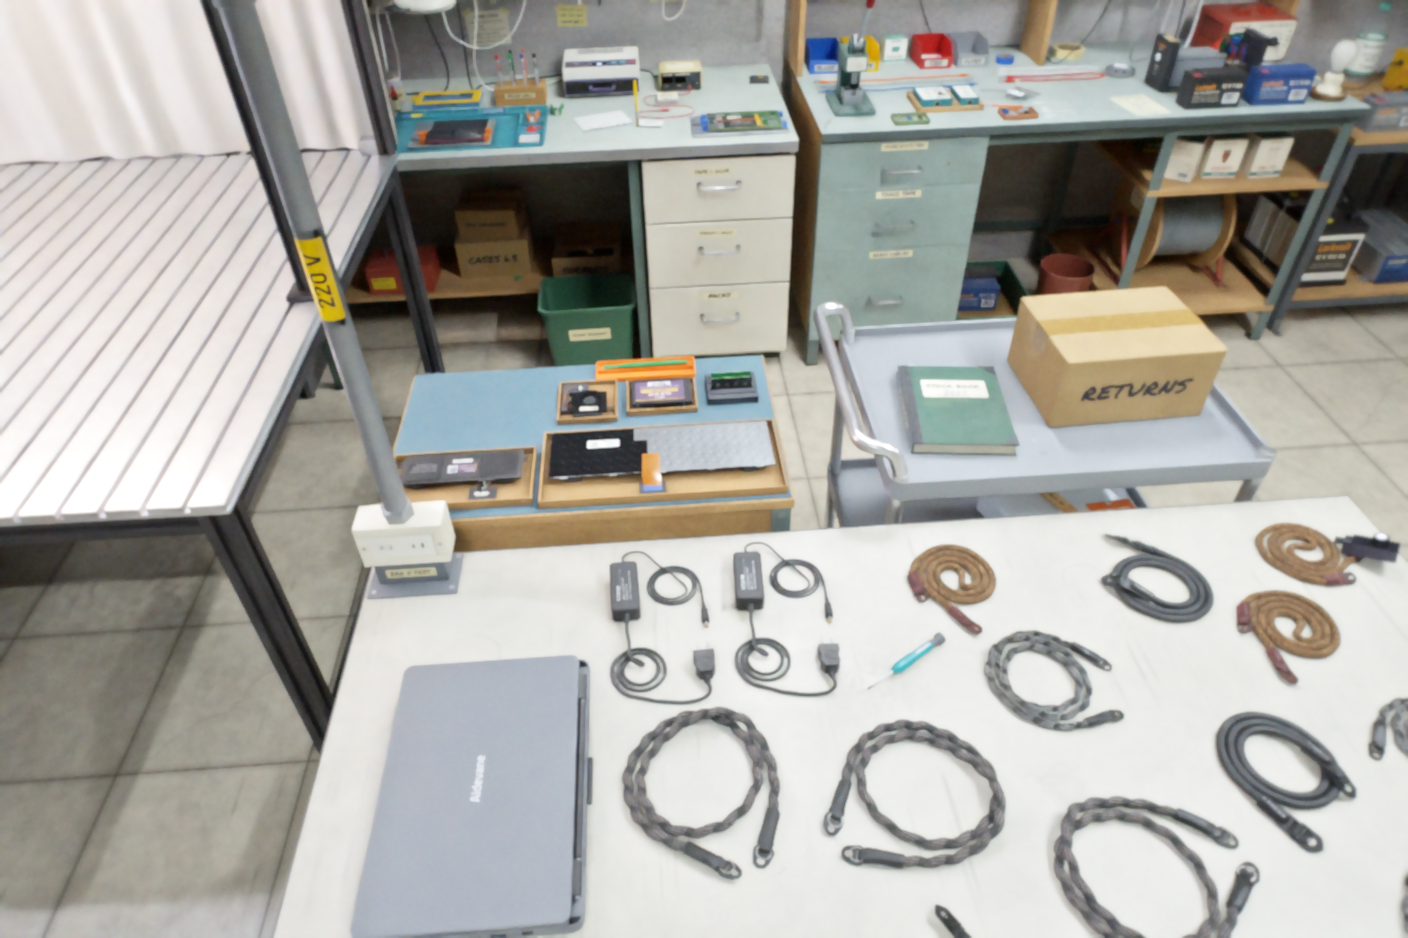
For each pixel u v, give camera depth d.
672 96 2.777
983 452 1.468
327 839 1.046
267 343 1.637
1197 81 2.538
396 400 2.947
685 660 1.225
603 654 1.235
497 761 1.082
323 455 2.746
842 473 1.924
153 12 2.088
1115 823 1.041
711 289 2.830
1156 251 3.072
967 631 1.251
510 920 0.943
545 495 1.398
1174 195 2.735
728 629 1.263
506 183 3.241
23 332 1.683
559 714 1.129
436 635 1.266
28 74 2.150
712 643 1.245
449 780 1.064
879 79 2.822
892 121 2.565
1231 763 1.084
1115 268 3.221
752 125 2.581
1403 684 1.172
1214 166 2.755
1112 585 1.293
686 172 2.584
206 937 1.697
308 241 0.991
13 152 2.274
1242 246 3.328
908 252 2.780
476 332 3.242
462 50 2.948
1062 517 1.414
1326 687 1.172
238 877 1.781
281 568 2.400
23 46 2.114
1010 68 2.888
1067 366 1.437
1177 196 2.990
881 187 2.640
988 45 2.884
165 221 2.019
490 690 1.158
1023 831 1.036
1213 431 1.500
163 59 2.158
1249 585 1.303
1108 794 1.067
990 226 3.432
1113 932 0.941
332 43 2.143
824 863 1.013
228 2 0.834
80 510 1.316
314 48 2.163
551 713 1.130
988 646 1.232
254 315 1.723
